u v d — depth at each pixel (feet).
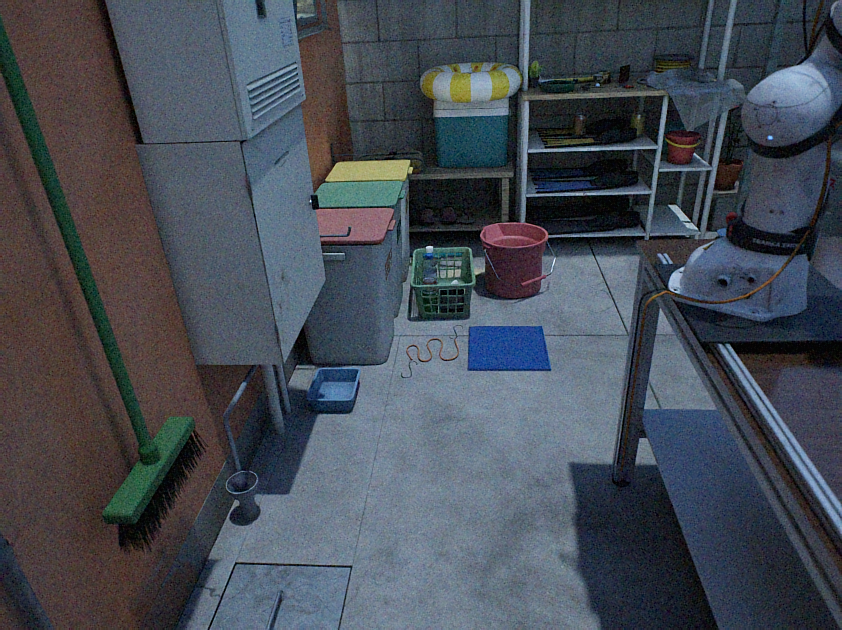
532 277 8.684
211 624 4.527
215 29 3.631
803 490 2.296
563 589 4.607
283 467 5.930
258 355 4.770
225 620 4.528
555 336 7.830
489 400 6.712
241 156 3.998
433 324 8.257
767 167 3.017
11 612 2.929
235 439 5.654
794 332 3.146
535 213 10.984
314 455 6.061
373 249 6.617
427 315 8.365
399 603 4.570
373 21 10.041
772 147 2.854
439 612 4.489
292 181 5.044
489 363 7.293
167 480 3.825
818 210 3.004
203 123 3.911
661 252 4.322
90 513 3.532
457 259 9.211
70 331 3.370
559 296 8.796
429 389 6.947
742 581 3.732
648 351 4.781
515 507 5.341
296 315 5.128
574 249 10.266
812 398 2.801
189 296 4.553
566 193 9.746
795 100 2.676
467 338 7.892
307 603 4.620
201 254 4.373
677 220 10.413
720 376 2.985
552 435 6.152
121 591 3.832
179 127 3.935
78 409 3.432
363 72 10.442
